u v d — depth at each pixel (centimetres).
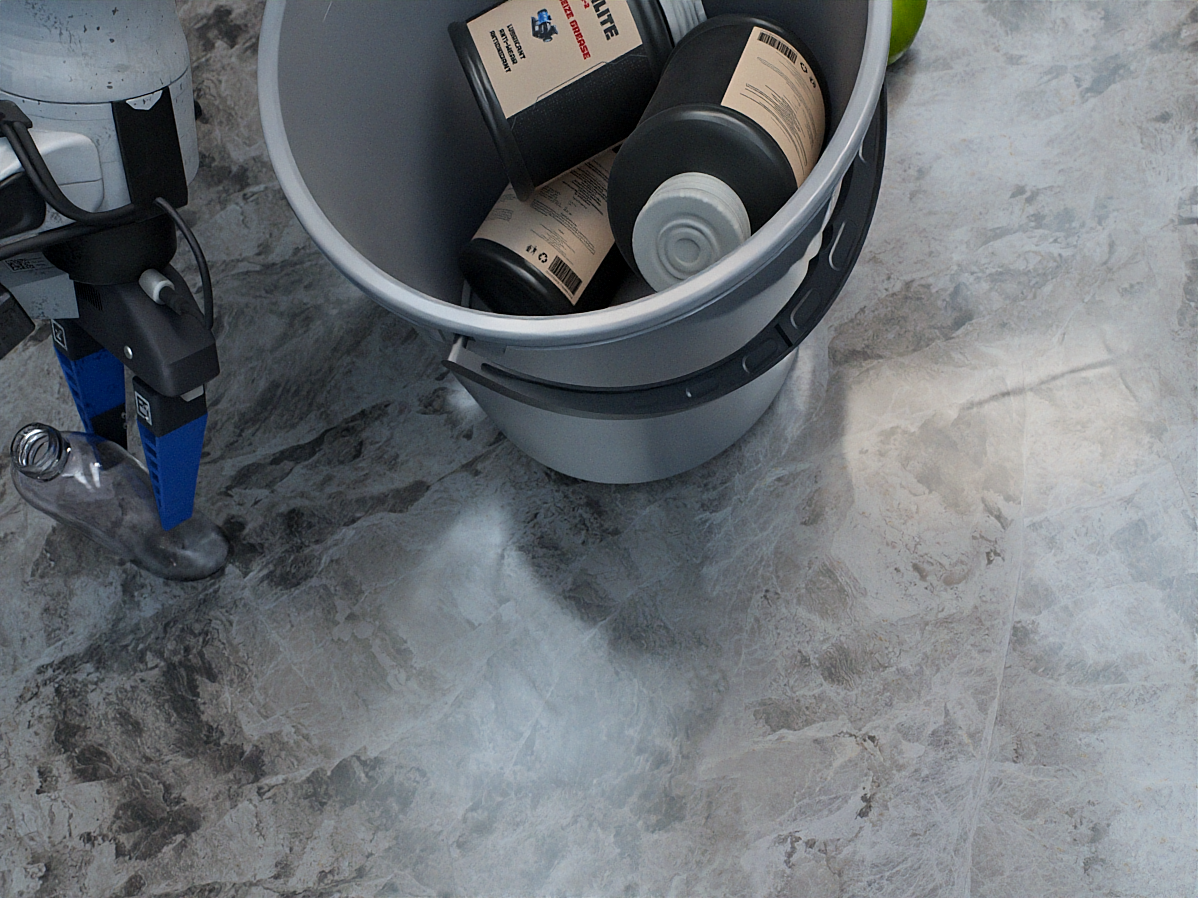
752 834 61.1
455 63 65.4
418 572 68.5
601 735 63.9
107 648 69.8
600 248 65.2
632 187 51.2
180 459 59.9
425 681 66.3
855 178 54.4
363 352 73.8
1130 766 59.6
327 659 67.5
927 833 59.9
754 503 66.9
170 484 60.5
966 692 61.8
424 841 63.4
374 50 59.5
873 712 62.2
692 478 67.9
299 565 69.7
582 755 63.7
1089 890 58.0
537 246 64.0
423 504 69.8
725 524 66.7
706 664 64.3
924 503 65.4
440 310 45.7
